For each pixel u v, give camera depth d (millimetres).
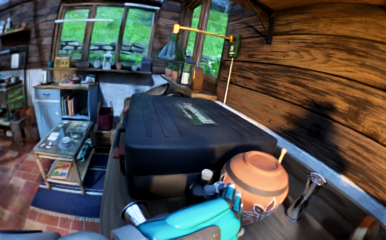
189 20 1689
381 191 119
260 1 420
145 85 2075
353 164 218
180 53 639
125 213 171
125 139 213
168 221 73
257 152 229
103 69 1657
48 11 1124
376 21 120
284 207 256
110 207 203
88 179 1184
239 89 690
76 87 1371
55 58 1349
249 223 192
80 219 763
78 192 992
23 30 951
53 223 600
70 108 1436
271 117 508
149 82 2084
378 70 155
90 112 1564
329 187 257
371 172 163
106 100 1940
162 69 2081
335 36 259
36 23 1103
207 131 299
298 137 396
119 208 207
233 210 93
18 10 789
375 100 172
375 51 152
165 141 230
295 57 405
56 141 1470
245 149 278
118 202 219
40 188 803
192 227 73
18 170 795
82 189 970
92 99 1613
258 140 297
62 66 1425
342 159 252
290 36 413
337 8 224
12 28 787
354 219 156
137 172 215
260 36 558
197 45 1323
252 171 186
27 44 1136
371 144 178
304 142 374
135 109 349
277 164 200
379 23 113
